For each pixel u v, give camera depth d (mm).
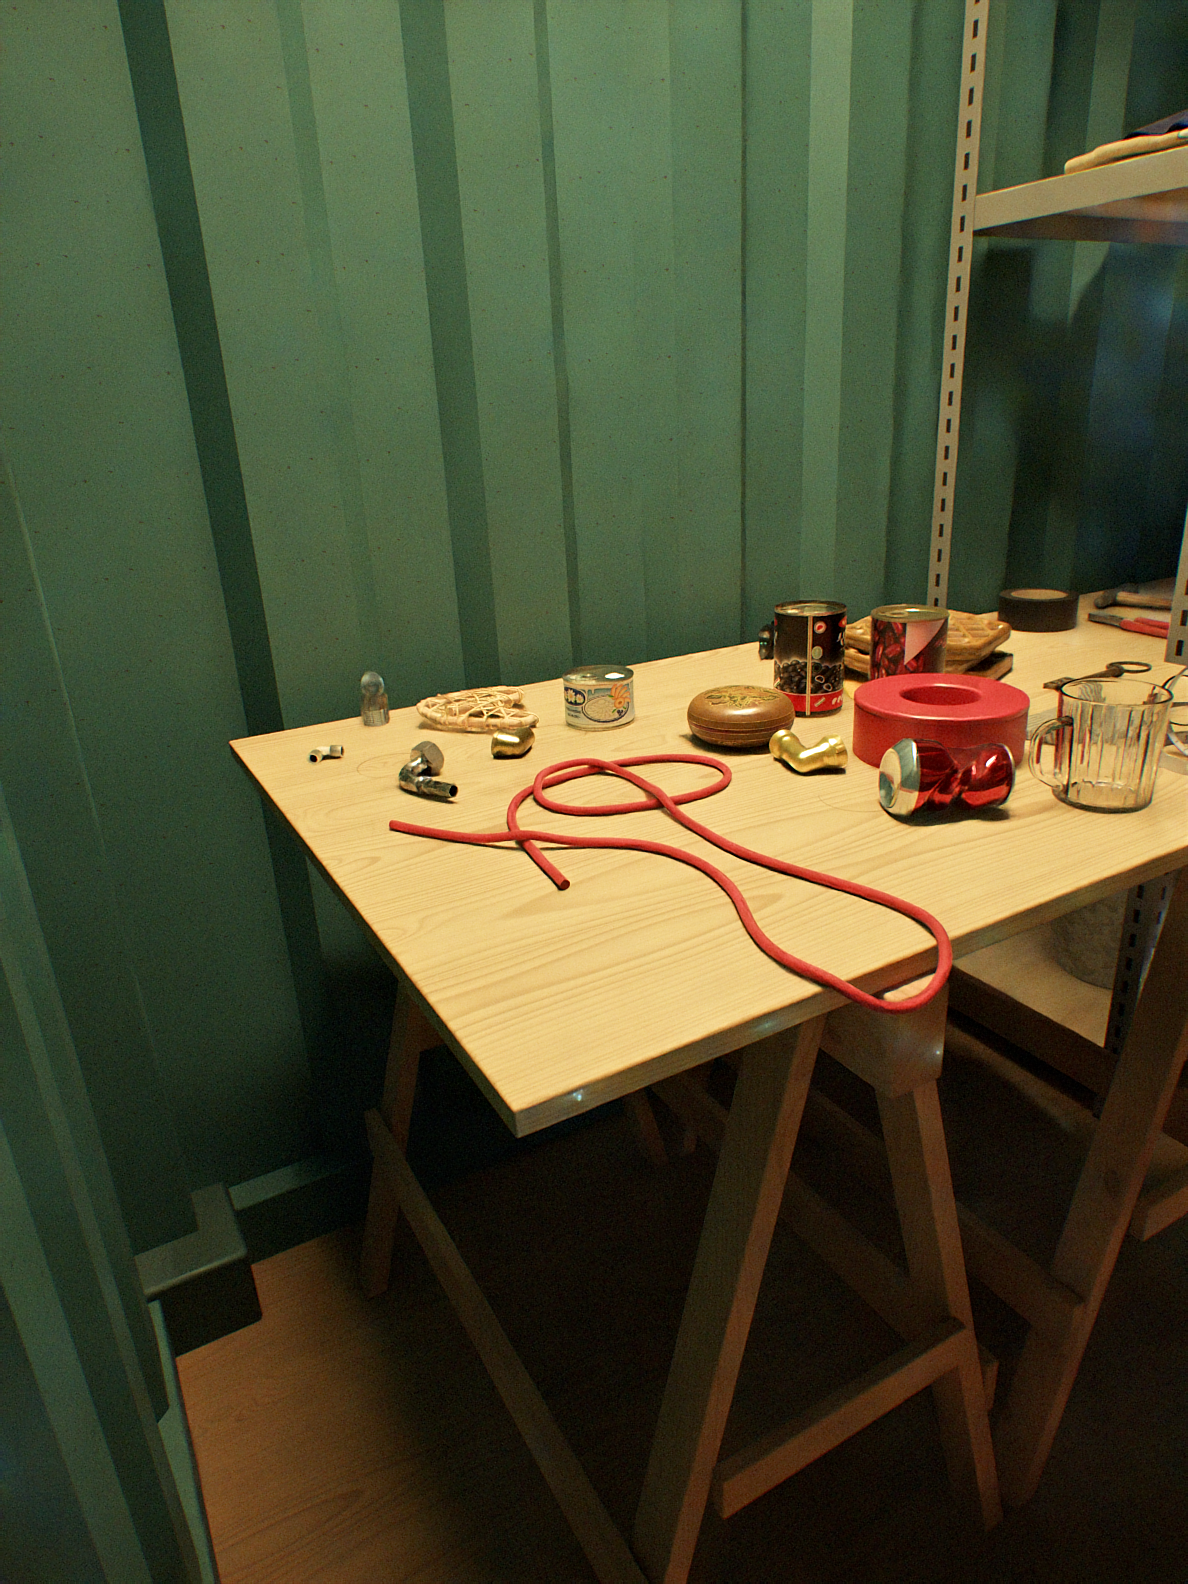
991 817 786
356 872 748
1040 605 1514
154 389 1038
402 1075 1214
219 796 1194
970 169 1370
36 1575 373
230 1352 1223
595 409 1286
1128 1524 987
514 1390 896
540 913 673
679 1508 717
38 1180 617
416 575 1234
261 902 1258
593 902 685
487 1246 1360
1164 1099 902
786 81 1284
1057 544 1775
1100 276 1617
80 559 1050
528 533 1252
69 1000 1102
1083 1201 954
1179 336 1780
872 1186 1169
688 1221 1384
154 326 1022
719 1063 1689
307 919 1266
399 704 1272
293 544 1117
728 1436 1093
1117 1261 1284
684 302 1265
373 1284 1285
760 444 1425
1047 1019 1364
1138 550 1919
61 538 1036
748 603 1497
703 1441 704
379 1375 1184
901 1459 1059
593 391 1278
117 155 966
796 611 1034
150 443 1051
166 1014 1239
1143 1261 1282
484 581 1250
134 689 1113
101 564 1061
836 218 1348
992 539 1662
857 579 1541
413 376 1163
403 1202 1158
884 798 813
